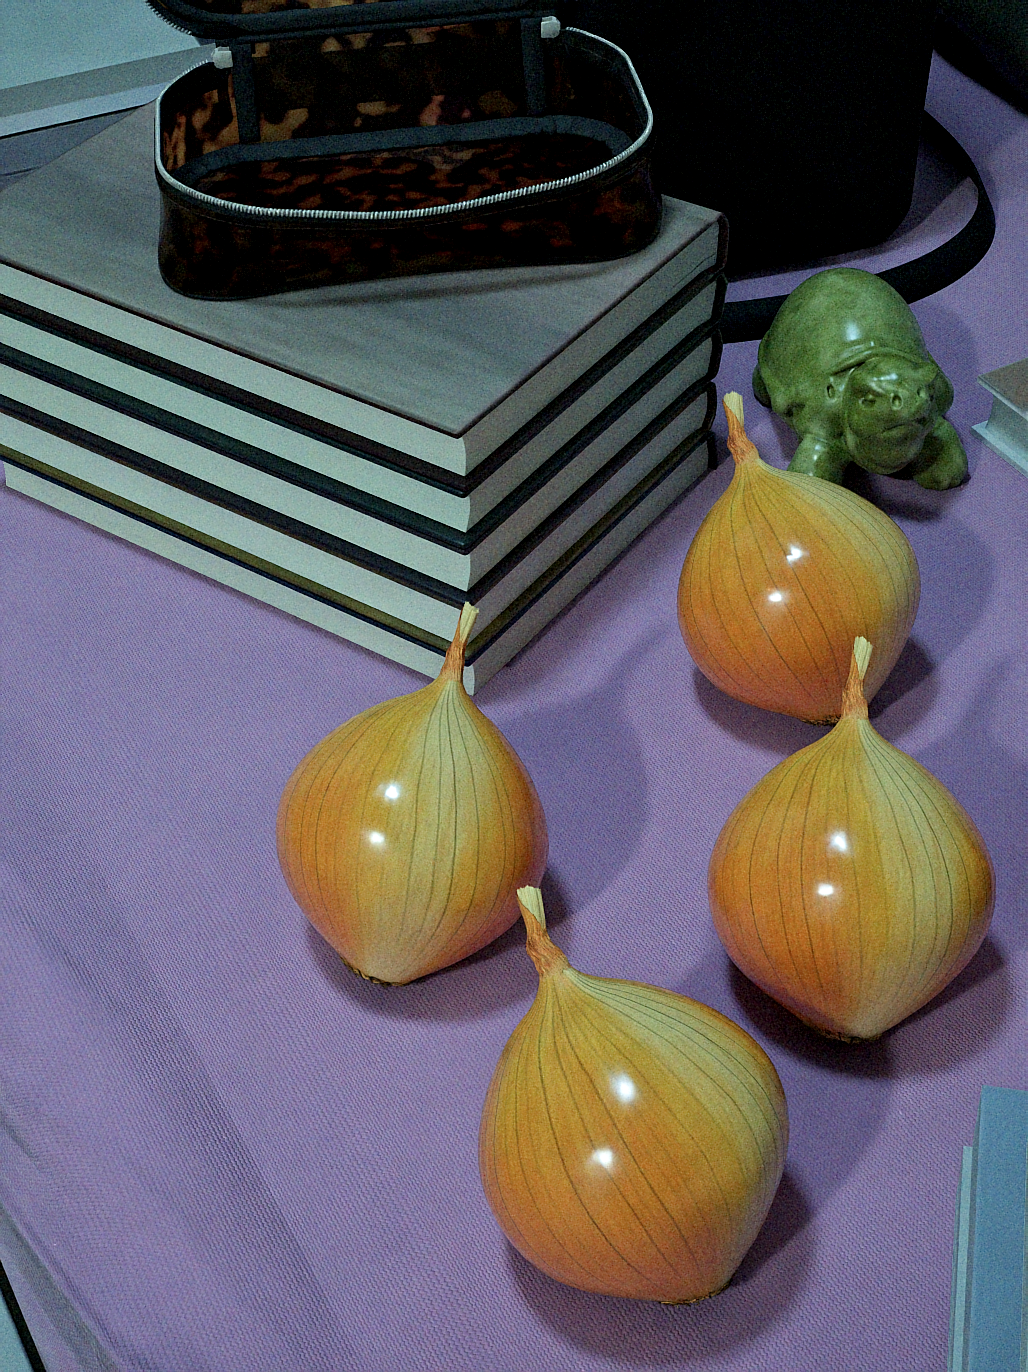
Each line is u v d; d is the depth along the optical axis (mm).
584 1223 508
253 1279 555
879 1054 608
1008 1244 473
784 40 854
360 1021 624
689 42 843
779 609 665
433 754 598
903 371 754
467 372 673
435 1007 627
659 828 678
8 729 721
